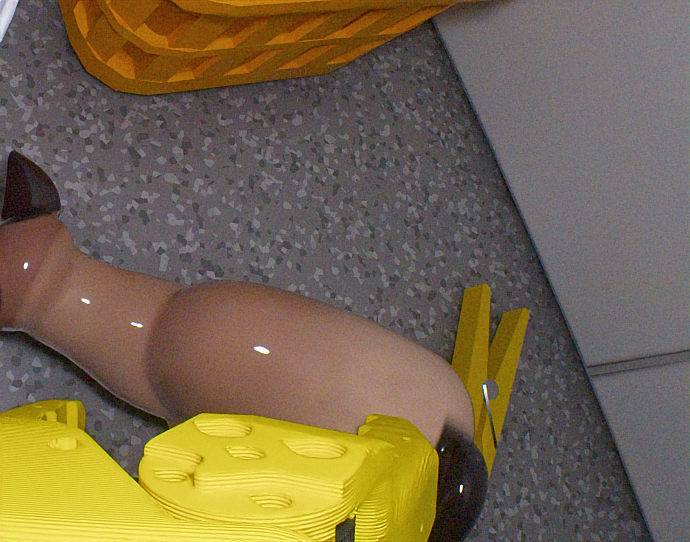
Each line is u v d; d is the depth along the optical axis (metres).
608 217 0.245
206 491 0.067
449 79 0.290
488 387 0.238
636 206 0.236
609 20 0.230
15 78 0.230
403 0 0.190
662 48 0.217
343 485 0.065
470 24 0.278
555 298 0.274
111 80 0.231
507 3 0.262
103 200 0.227
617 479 0.258
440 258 0.261
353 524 0.067
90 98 0.236
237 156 0.247
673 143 0.221
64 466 0.068
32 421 0.084
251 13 0.175
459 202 0.272
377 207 0.259
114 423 0.207
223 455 0.071
